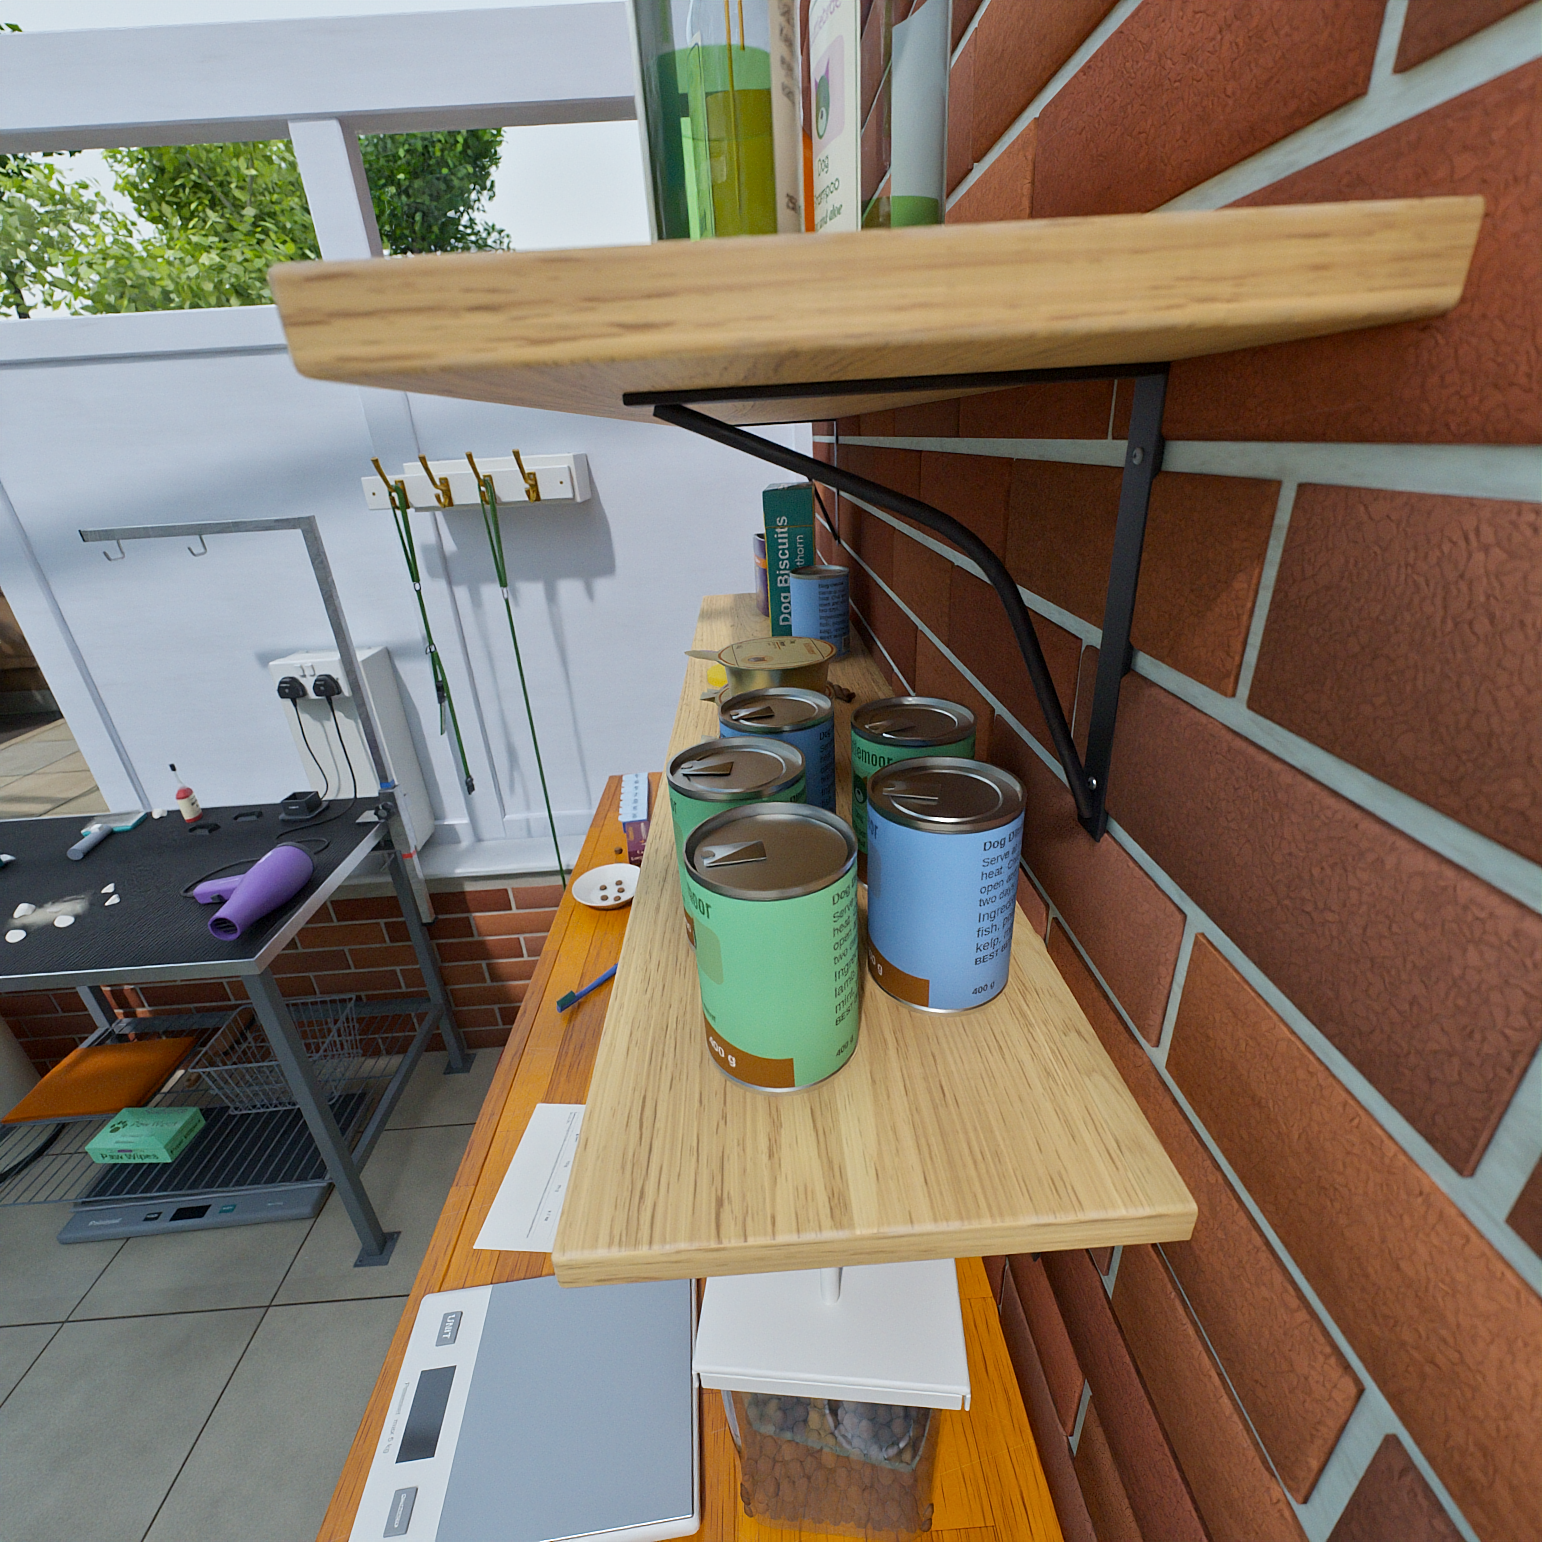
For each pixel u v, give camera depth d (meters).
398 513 1.560
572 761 1.832
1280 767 0.212
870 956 0.383
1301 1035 0.216
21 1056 1.794
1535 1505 0.150
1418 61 0.158
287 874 1.288
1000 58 0.381
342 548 1.601
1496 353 0.143
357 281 0.140
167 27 1.224
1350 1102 0.195
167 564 1.599
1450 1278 0.167
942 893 0.331
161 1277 1.515
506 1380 0.516
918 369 0.220
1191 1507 0.291
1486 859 0.157
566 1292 0.568
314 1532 1.142
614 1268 0.268
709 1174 0.291
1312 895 0.201
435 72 1.261
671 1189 0.286
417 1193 1.656
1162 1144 0.291
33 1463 1.241
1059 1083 0.321
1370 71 0.171
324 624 1.667
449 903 1.838
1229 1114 0.245
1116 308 0.148
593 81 1.275
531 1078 0.788
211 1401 1.309
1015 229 0.142
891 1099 0.318
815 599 0.887
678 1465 0.468
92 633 1.654
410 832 1.619
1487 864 0.156
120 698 1.718
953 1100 0.316
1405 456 0.169
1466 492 0.156
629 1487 0.460
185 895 1.333
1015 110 0.370
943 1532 0.448
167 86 1.255
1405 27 0.158
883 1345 0.372
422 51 1.249
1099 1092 0.316
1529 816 0.142
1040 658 0.300
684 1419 0.490
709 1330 0.383
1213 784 0.241
